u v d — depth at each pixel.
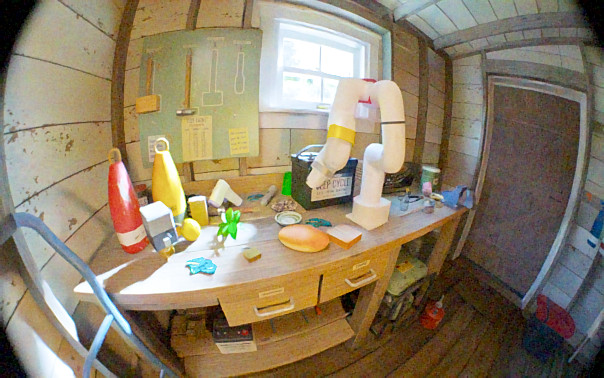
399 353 0.849
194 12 0.510
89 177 0.391
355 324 0.847
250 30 0.656
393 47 0.991
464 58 1.154
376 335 0.926
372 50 1.024
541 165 0.738
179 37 0.529
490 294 1.072
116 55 0.402
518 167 0.993
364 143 1.259
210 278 0.381
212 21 0.625
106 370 0.169
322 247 0.493
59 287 0.149
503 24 0.441
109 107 0.483
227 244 0.516
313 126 1.060
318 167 0.570
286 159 1.071
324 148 0.559
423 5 0.651
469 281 1.307
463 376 0.539
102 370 0.160
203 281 0.368
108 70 0.396
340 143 0.499
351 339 0.888
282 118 0.972
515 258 1.011
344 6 0.768
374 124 1.232
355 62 1.100
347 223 0.674
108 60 0.369
